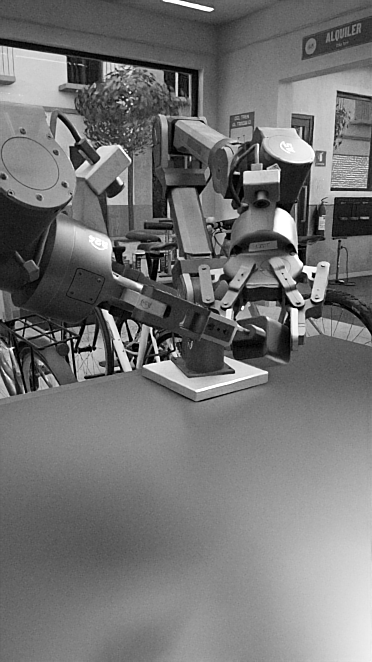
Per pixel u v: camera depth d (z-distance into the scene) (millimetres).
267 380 878
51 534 484
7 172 295
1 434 685
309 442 667
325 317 5443
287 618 389
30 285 376
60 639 370
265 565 445
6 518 508
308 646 365
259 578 430
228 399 806
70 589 417
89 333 4770
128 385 863
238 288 544
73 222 383
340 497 546
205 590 416
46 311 385
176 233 900
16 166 300
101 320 2793
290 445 659
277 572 437
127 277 412
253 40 5586
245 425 715
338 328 4997
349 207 7786
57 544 470
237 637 372
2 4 4751
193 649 362
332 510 523
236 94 5906
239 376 853
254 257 580
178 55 5803
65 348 1625
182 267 836
